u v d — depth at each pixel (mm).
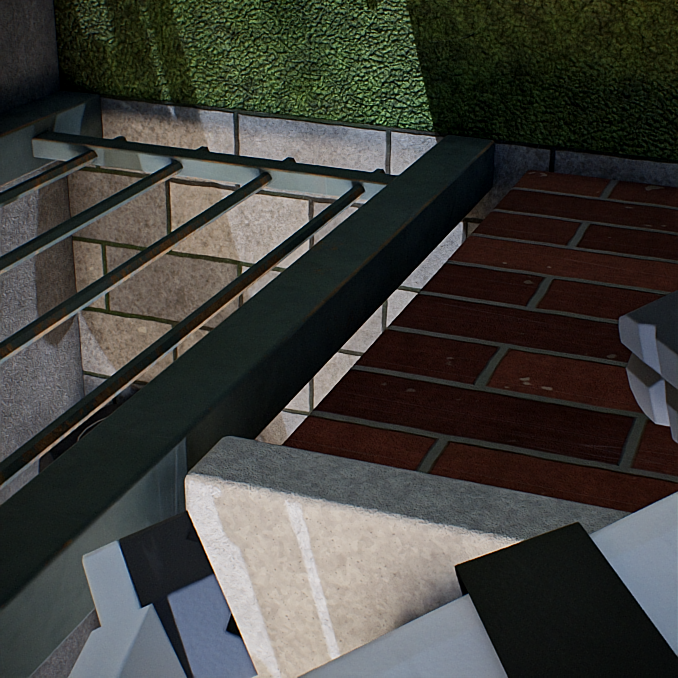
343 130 1576
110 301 1780
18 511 752
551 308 1132
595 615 118
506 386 989
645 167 1474
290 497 779
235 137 1626
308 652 817
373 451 891
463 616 128
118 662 146
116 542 167
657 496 847
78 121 1624
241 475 797
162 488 826
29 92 1615
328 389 1720
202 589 157
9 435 1688
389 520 761
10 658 685
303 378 1036
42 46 1627
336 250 1163
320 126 1584
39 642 711
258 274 1182
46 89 1649
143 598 156
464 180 1412
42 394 1748
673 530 130
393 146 1563
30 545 721
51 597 716
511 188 1535
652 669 108
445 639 125
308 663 820
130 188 1388
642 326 180
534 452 896
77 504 761
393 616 785
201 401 886
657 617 121
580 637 115
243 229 1672
